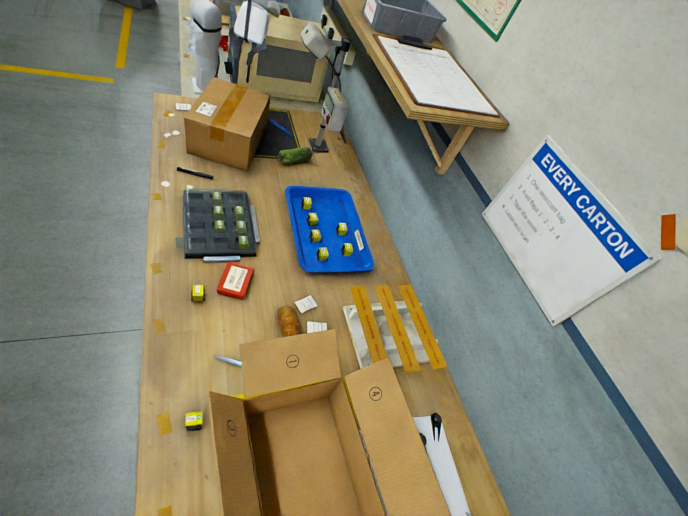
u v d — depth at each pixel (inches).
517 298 32.75
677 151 21.53
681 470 22.02
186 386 32.51
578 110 26.89
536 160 29.97
